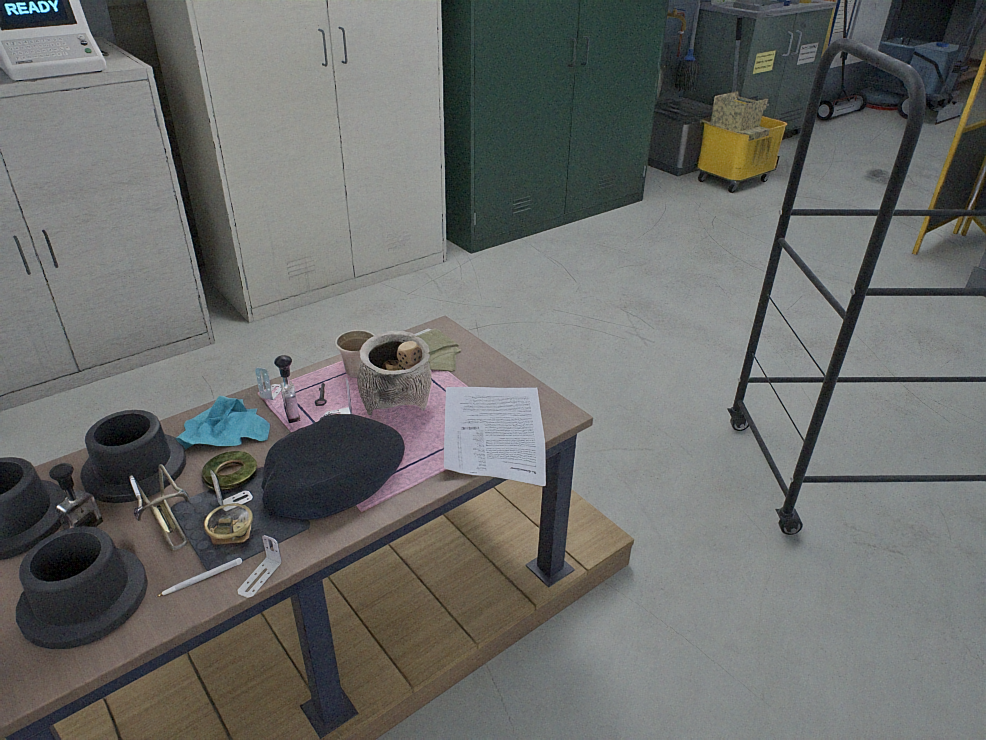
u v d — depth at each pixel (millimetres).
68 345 2612
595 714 1682
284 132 2817
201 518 1342
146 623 1160
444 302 3269
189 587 1219
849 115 5919
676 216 4126
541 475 1495
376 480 1383
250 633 1722
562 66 3497
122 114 2385
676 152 4589
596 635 1856
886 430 2560
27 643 1127
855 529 2170
